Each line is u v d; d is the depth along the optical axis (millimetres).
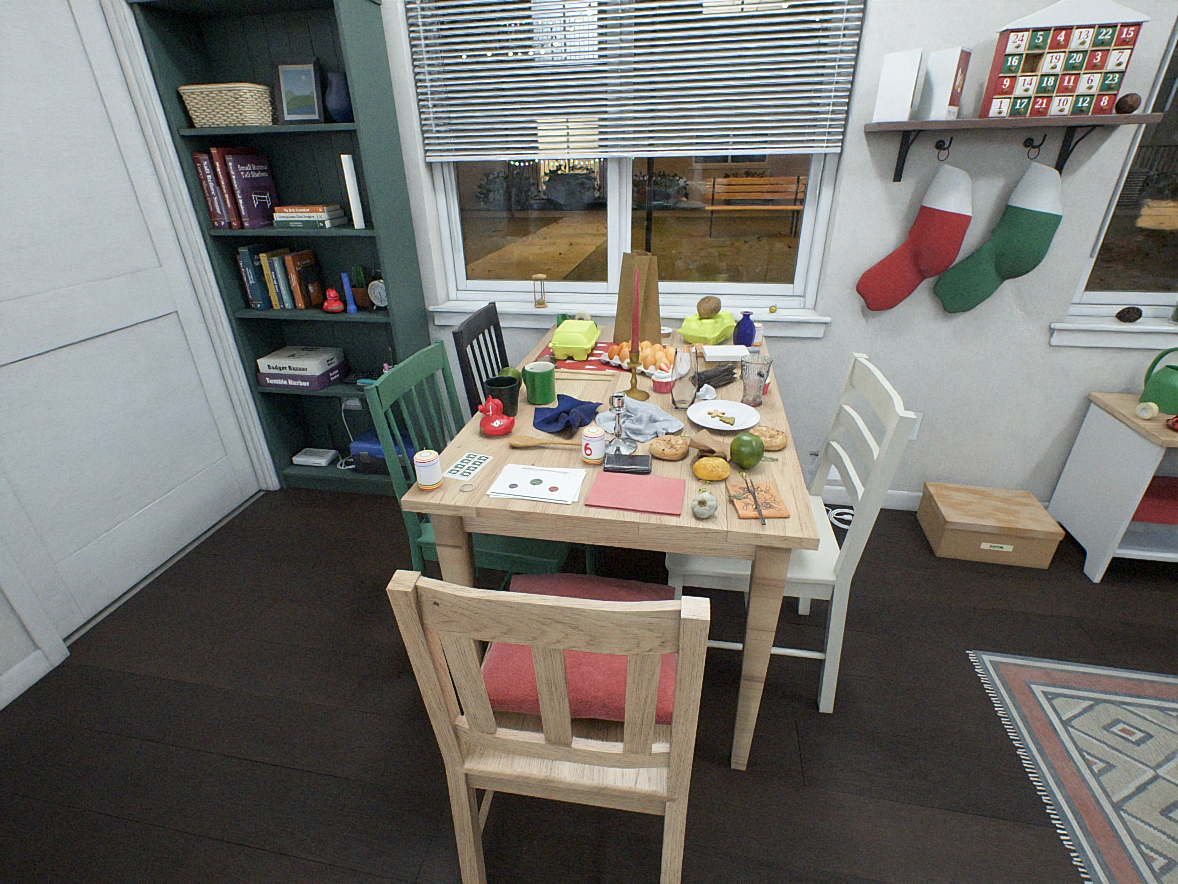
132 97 1919
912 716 1527
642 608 684
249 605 1962
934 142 1807
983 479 2272
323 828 1306
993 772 1387
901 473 2326
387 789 1383
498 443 1357
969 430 2195
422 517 2413
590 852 1249
